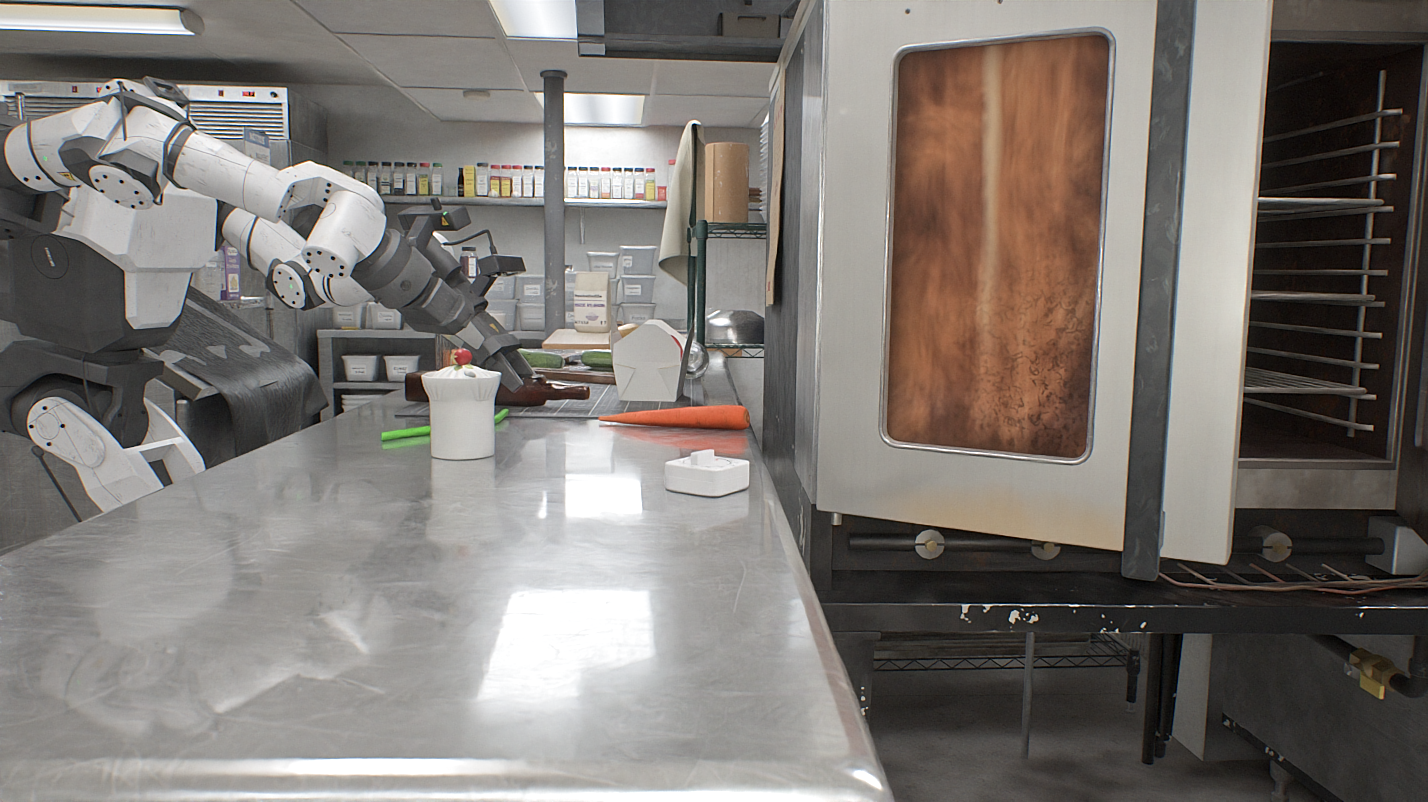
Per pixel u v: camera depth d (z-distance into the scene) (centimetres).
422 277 146.1
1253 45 107.2
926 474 128.9
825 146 134.7
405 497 101.6
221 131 546.7
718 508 98.8
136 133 132.2
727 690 56.2
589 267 594.5
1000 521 125.0
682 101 546.5
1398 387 139.9
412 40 406.1
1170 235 106.9
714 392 190.8
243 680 56.7
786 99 187.9
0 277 164.2
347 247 137.1
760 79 478.6
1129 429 116.8
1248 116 108.0
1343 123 148.9
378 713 52.8
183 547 82.8
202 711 52.7
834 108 130.0
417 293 146.1
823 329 133.7
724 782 47.2
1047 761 248.3
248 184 134.8
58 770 46.8
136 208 136.2
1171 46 105.1
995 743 257.4
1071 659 314.0
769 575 77.4
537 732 50.9
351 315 586.7
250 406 278.3
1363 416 147.0
